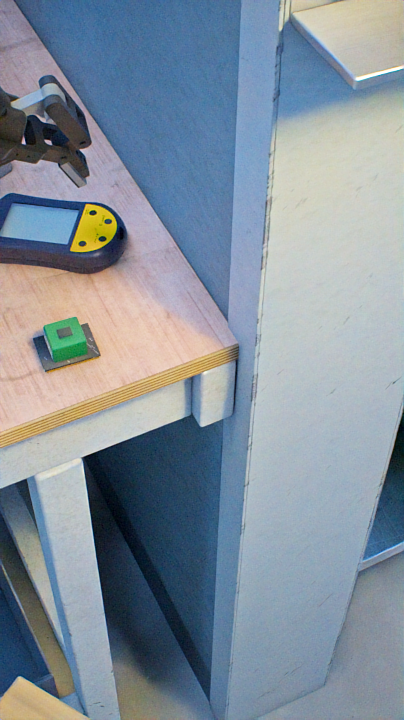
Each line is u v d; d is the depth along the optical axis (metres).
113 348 0.799
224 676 1.263
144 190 0.899
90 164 0.926
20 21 1.064
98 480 1.620
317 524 1.039
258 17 0.580
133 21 0.778
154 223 0.881
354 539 1.108
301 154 0.645
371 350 0.847
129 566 1.559
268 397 0.829
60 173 0.918
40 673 1.433
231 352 0.806
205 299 0.829
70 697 1.248
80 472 0.850
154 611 1.514
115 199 0.898
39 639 1.485
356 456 0.970
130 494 1.422
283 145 0.632
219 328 0.812
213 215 0.767
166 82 0.760
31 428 0.763
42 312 0.821
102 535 1.590
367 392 0.893
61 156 0.737
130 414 0.832
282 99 0.604
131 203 0.895
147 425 0.853
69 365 0.787
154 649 1.478
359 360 0.850
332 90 0.616
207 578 1.178
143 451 1.255
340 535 1.084
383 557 1.361
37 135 0.726
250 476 0.908
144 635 1.491
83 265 0.833
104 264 0.839
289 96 0.604
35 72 1.009
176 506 1.195
